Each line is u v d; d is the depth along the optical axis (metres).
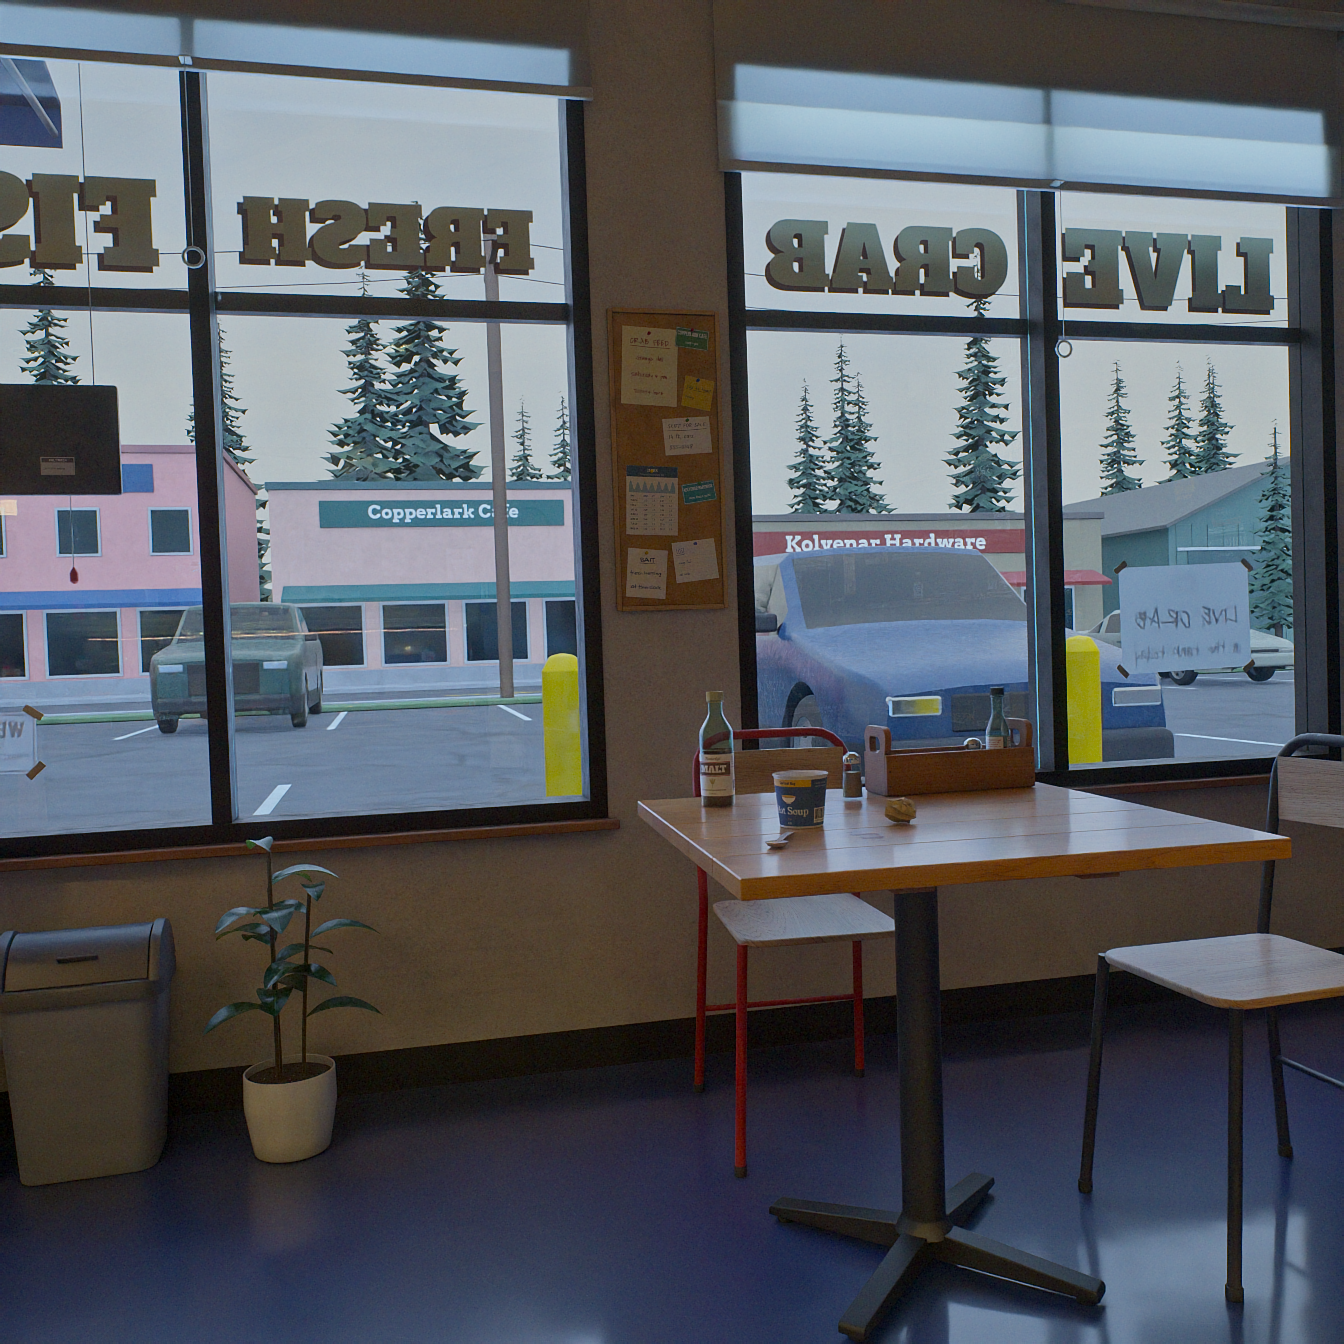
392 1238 2.133
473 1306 1.904
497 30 2.843
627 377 2.933
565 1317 1.864
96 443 2.704
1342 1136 2.424
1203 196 3.278
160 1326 1.876
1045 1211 2.153
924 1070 1.964
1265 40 3.333
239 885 2.758
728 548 3.014
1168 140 3.261
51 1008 2.375
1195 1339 1.752
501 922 2.900
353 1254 2.081
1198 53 3.285
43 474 2.680
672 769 2.992
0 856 2.635
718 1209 2.201
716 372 2.983
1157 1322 1.798
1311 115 3.373
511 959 2.907
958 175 3.108
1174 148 3.266
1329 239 3.403
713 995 3.028
